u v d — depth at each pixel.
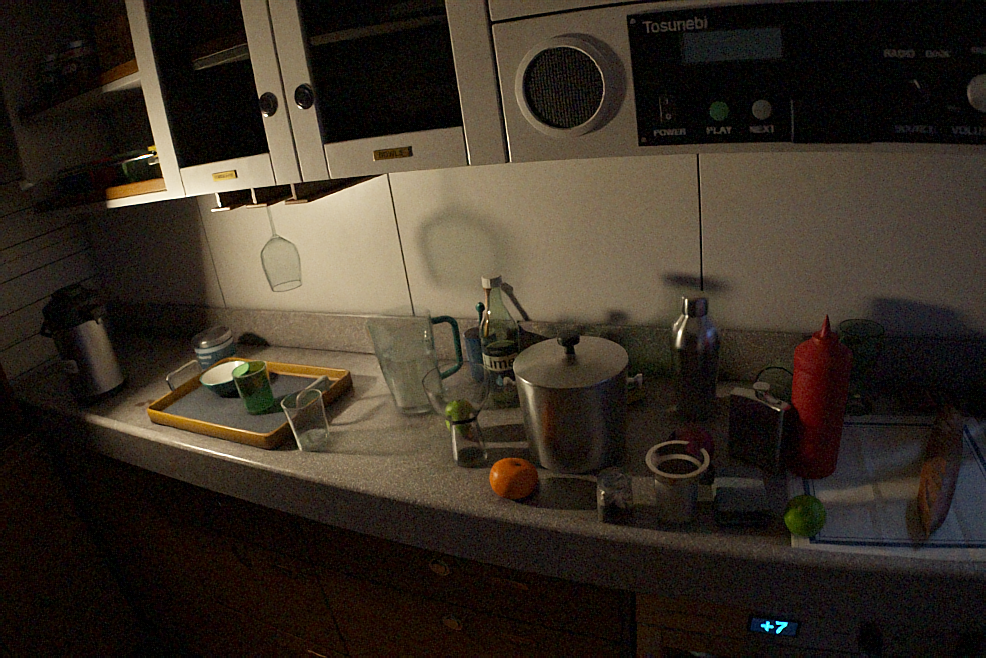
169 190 1.077
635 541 0.724
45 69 1.221
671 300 1.096
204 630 1.502
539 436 0.909
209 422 1.149
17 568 1.328
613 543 0.738
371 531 0.933
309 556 1.085
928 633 0.616
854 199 0.890
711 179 0.980
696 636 0.771
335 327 1.451
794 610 0.665
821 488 0.778
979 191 0.792
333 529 1.008
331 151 0.890
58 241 1.707
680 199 1.016
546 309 1.213
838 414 0.757
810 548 0.683
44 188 1.377
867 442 0.847
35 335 1.651
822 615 0.650
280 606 1.224
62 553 1.453
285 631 1.274
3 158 1.513
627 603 0.823
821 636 0.685
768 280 1.005
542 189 1.115
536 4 0.684
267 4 0.834
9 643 1.285
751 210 0.971
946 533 0.643
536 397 0.875
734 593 0.692
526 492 0.859
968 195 0.802
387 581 1.007
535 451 0.937
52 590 1.415
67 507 1.477
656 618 0.787
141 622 1.852
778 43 0.587
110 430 1.204
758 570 0.664
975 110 0.513
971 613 0.562
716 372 0.961
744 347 1.054
